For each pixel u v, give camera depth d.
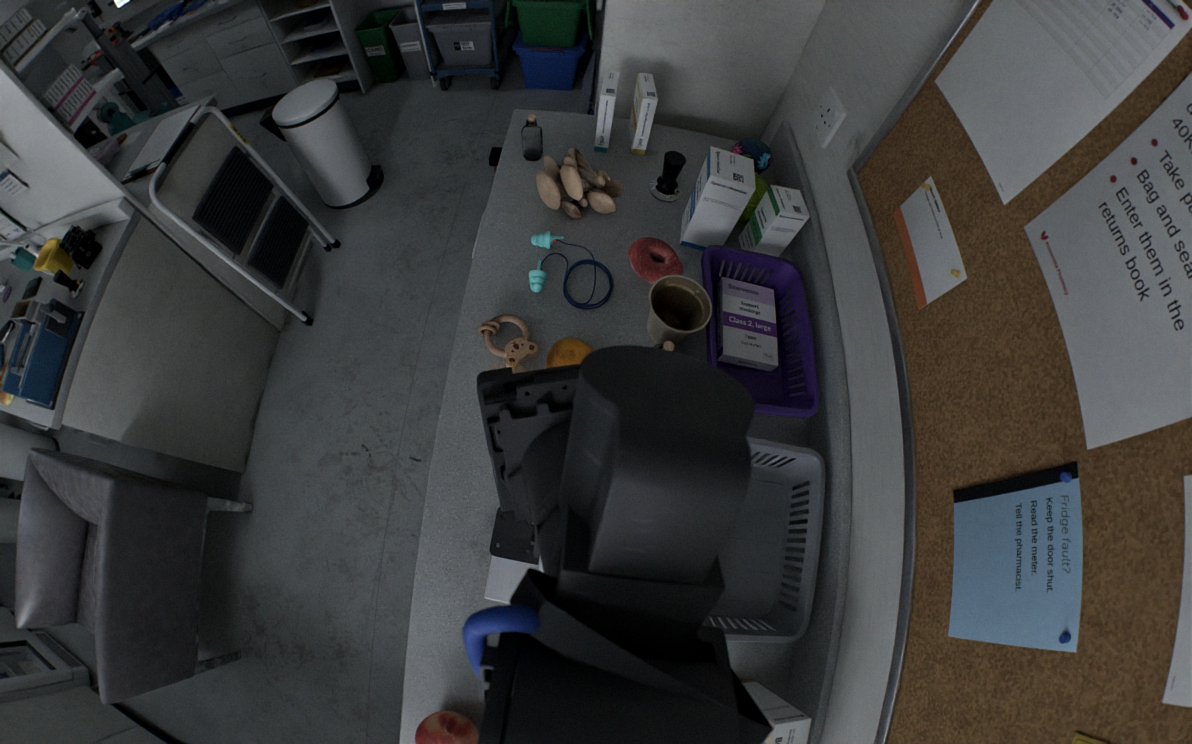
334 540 1.462
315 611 1.396
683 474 0.099
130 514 0.845
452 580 0.564
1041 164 0.164
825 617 0.477
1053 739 0.111
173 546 1.017
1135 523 0.100
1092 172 0.112
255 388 1.545
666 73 0.715
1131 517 0.104
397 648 1.371
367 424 1.566
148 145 0.846
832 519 0.512
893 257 0.412
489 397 0.228
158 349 0.992
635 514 0.105
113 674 0.692
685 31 0.602
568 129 0.762
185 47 1.408
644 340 0.645
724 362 0.635
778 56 0.595
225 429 1.379
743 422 0.112
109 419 0.825
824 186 0.581
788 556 0.565
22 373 0.546
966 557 0.270
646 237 0.665
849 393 0.531
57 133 0.436
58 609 0.835
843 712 0.395
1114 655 0.089
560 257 0.681
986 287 0.264
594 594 0.122
